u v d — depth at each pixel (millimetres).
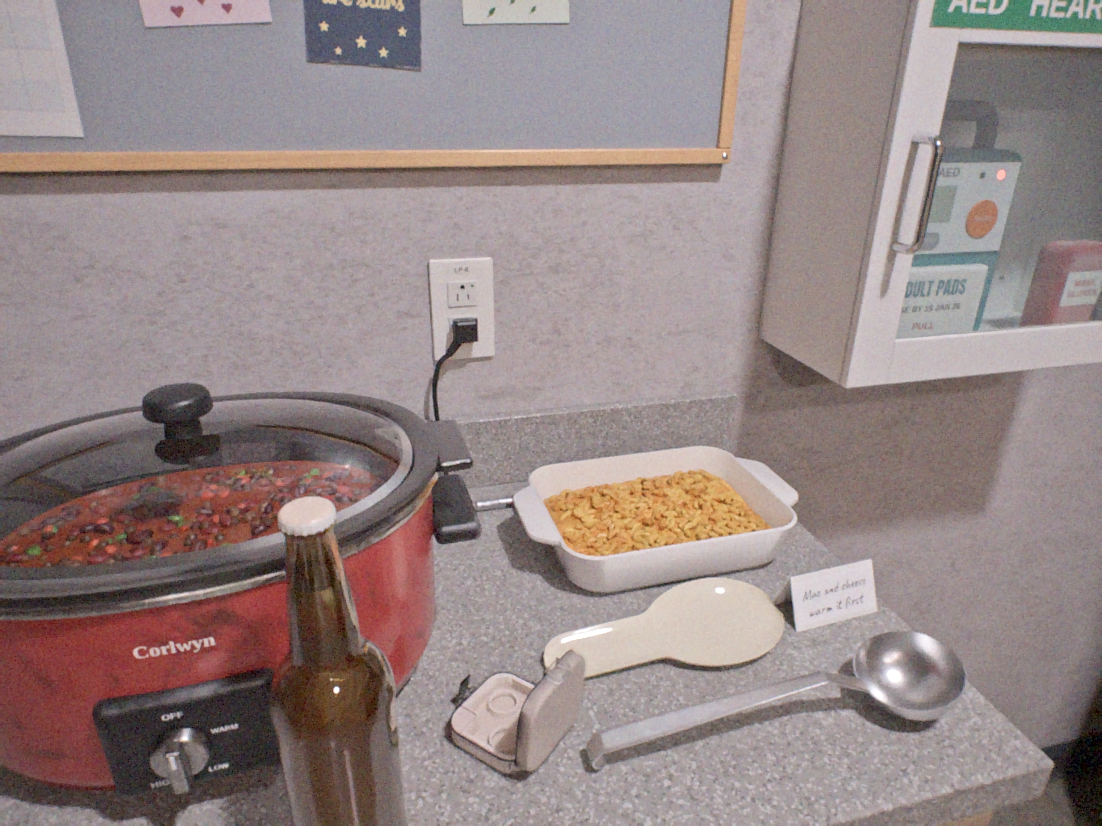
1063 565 1283
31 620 403
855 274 734
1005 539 1214
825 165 764
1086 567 1303
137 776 448
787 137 825
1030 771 521
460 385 846
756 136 822
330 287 764
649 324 880
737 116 807
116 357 736
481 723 548
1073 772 1566
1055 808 1492
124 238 696
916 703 571
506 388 863
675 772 515
